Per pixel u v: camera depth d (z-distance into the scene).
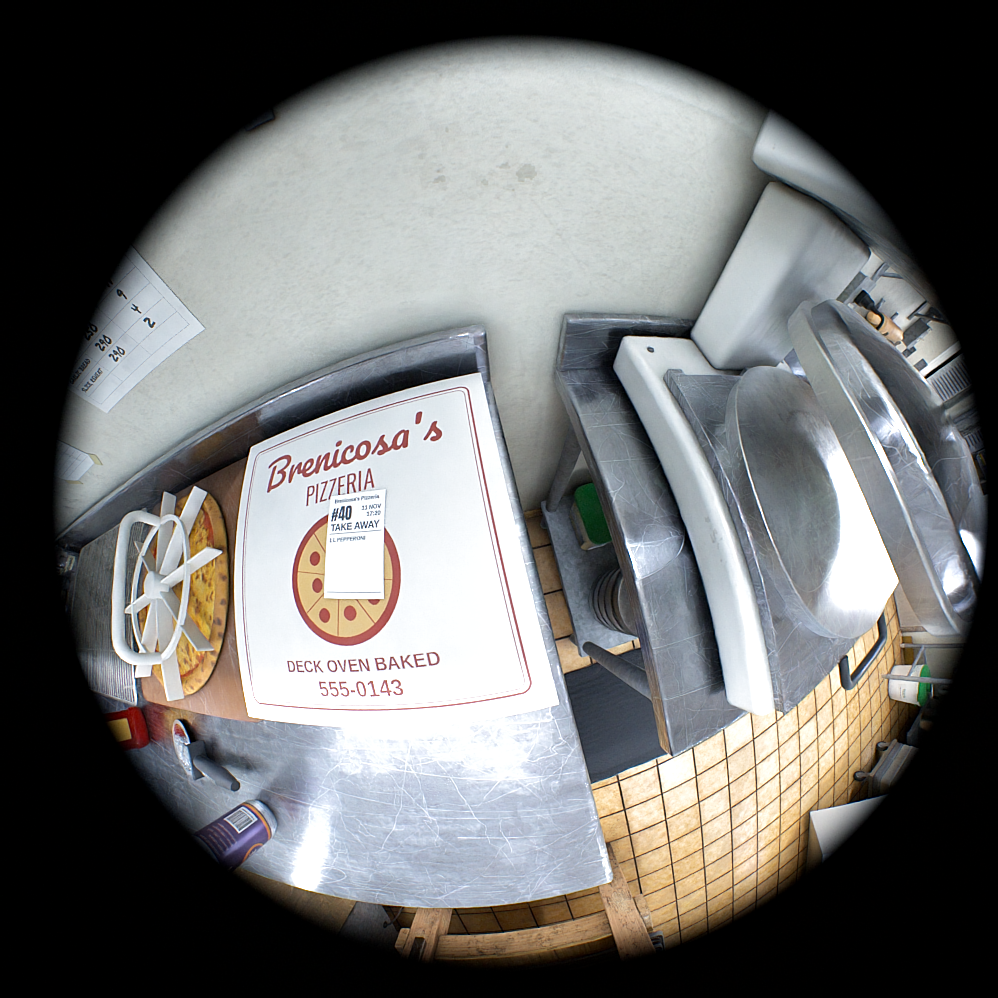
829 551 0.181
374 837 0.158
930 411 0.063
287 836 0.133
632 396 0.355
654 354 0.316
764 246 0.150
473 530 0.252
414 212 0.157
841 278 0.131
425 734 0.220
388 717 0.189
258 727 0.193
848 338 0.093
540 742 0.221
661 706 0.253
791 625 0.178
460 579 0.237
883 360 0.081
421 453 0.278
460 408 0.298
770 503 0.198
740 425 0.226
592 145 0.116
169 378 0.165
